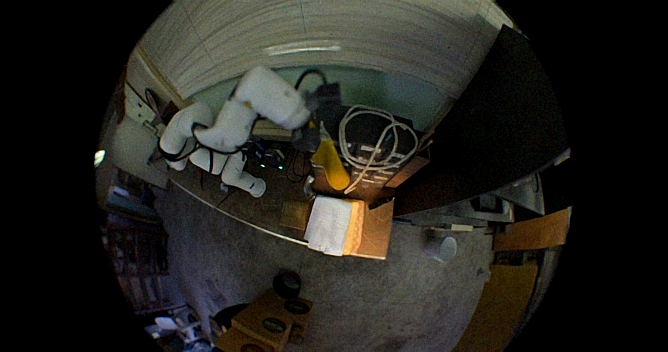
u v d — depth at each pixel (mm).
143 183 1470
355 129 423
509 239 830
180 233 1536
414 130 458
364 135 415
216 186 829
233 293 1274
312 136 259
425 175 513
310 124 257
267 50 305
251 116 213
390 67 322
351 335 1085
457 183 303
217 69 339
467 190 255
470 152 251
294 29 238
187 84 355
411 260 1402
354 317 1196
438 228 1250
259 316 726
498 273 799
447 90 289
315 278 1400
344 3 147
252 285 1346
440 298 1139
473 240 1354
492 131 160
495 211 465
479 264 1187
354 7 156
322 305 1275
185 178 877
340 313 1228
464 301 1000
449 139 355
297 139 262
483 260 1191
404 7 115
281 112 205
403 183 755
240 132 194
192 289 1165
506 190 178
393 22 172
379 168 487
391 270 1385
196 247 1475
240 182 586
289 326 750
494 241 1187
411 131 404
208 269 1367
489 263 1131
